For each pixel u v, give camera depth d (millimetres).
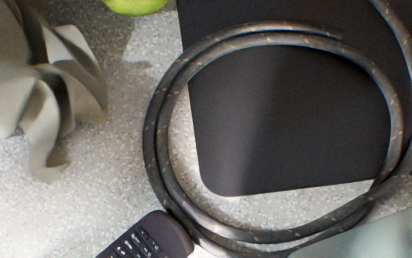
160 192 763
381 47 797
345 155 774
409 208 747
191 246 745
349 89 788
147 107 792
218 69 795
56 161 768
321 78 791
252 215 768
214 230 756
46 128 766
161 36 808
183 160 780
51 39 780
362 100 786
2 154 785
